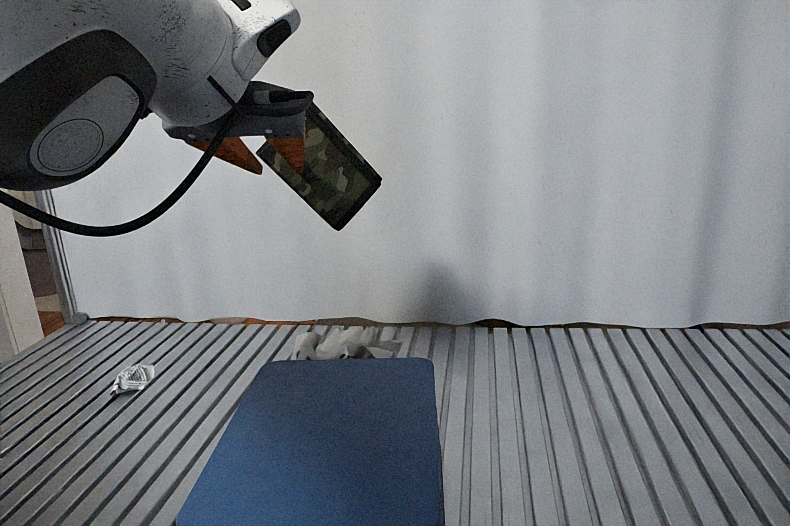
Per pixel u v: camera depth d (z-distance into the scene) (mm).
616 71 812
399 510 384
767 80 786
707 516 503
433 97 863
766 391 699
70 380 828
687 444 627
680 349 826
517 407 724
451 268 934
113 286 1062
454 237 918
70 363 884
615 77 815
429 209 918
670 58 786
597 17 795
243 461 445
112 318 3529
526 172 863
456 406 713
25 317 2045
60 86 273
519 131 850
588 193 874
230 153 536
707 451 594
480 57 836
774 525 485
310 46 869
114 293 1066
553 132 842
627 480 560
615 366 789
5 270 1955
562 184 867
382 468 429
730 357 791
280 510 389
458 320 957
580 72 818
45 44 268
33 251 2535
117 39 288
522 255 906
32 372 859
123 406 752
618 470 577
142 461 640
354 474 424
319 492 406
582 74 819
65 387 808
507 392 739
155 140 942
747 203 844
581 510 524
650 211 854
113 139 319
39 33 263
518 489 558
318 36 863
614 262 894
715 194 842
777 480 541
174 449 654
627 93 816
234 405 749
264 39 391
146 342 964
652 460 587
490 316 976
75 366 873
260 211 957
